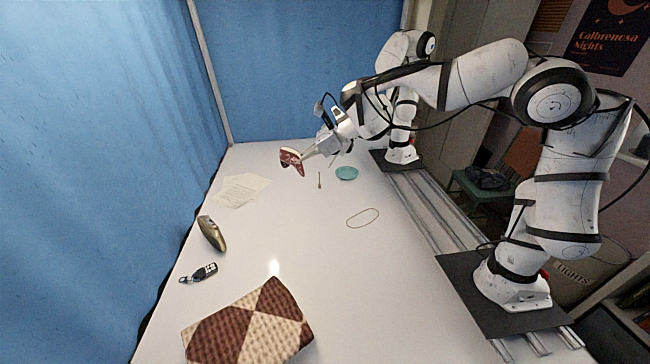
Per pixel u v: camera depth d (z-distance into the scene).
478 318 0.701
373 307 0.766
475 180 1.955
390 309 0.760
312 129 1.844
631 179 1.366
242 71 1.528
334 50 1.536
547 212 0.526
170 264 0.888
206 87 1.475
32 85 0.484
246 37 1.426
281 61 1.519
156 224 0.832
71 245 0.538
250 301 0.718
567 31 1.627
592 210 0.489
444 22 2.398
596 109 0.397
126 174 0.714
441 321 0.729
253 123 1.740
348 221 1.093
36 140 0.487
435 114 2.739
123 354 0.635
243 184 1.346
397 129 1.356
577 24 1.566
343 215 1.127
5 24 0.444
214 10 1.319
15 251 0.423
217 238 0.893
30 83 0.481
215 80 1.503
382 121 0.663
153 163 0.856
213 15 1.332
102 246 0.606
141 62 0.834
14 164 0.439
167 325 0.726
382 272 0.871
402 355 0.656
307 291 0.813
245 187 1.322
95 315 0.564
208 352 0.606
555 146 0.484
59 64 0.541
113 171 0.662
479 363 0.639
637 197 1.347
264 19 1.384
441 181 2.746
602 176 0.457
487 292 0.750
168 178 0.933
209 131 1.448
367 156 1.610
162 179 0.901
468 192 1.970
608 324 1.227
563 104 0.386
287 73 1.575
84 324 0.536
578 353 0.656
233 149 1.717
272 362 0.588
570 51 1.615
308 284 0.835
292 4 1.363
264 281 0.846
